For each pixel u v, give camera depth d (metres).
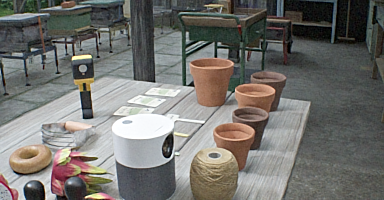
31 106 3.418
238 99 0.988
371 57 5.018
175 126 1.033
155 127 0.677
